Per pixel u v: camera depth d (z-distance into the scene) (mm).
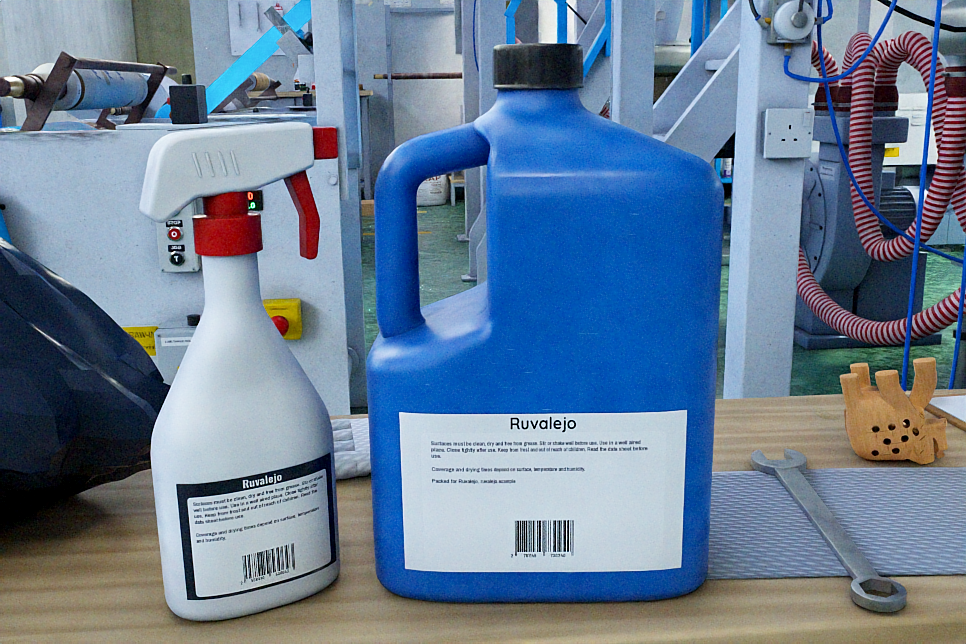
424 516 495
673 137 2931
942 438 685
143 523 611
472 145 500
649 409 479
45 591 529
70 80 1899
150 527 606
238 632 487
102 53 10100
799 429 760
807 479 658
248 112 4473
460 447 484
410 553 502
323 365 1902
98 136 1764
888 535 575
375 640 478
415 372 478
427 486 491
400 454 491
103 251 1813
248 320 479
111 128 2495
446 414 481
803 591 518
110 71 2174
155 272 1831
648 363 473
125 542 586
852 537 573
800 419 783
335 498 524
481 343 472
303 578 510
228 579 489
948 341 3372
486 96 4447
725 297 4121
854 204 2817
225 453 475
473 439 483
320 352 1896
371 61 7619
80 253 1810
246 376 480
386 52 7527
